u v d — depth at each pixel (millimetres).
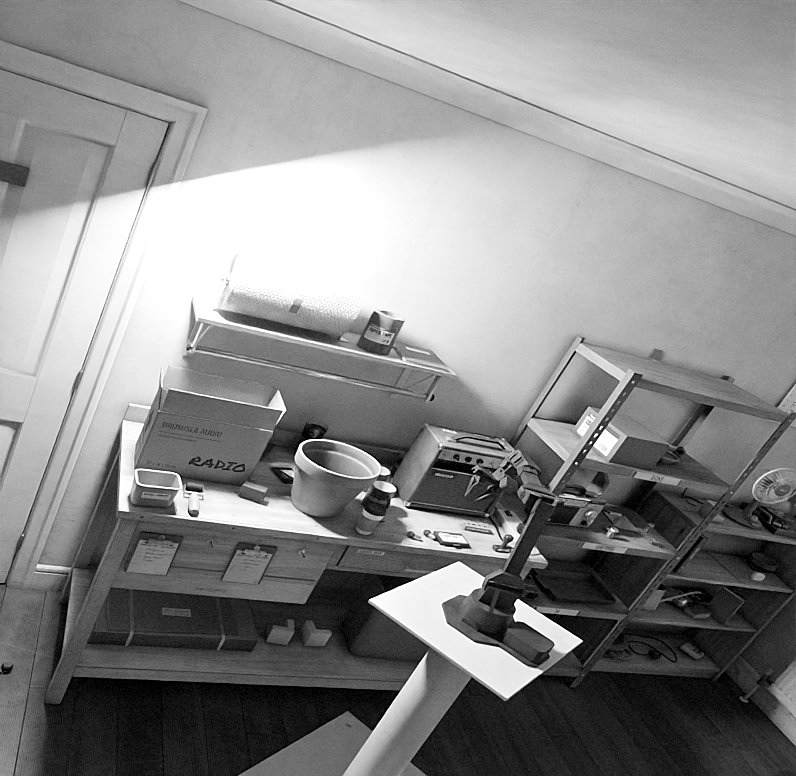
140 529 2099
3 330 2291
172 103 2058
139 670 2381
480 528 2571
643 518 3351
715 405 2637
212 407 2170
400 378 2716
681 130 1728
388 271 2492
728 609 3539
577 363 2881
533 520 2010
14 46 1903
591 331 2819
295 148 2216
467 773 2650
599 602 3130
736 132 1500
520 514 2882
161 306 2367
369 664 2741
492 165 2388
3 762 2122
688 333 2936
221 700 2596
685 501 3320
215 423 2204
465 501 2635
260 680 2542
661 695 3488
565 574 3268
